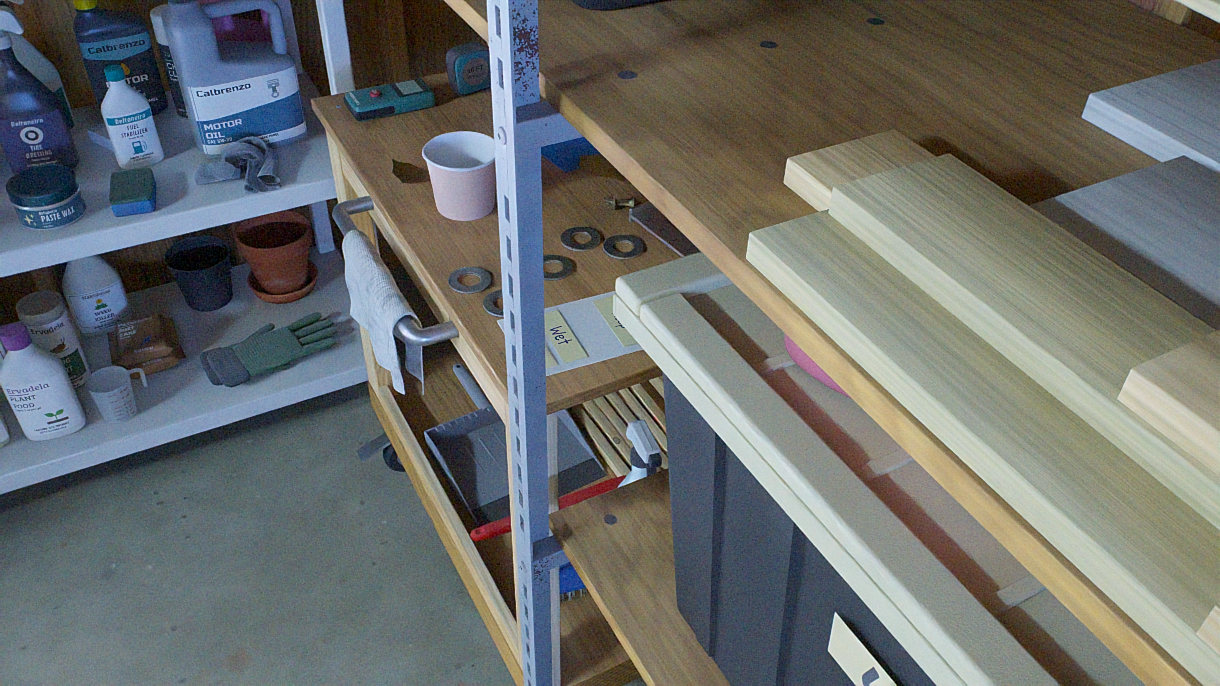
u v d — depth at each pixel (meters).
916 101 0.763
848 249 0.580
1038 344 0.491
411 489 2.021
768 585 0.779
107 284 2.067
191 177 1.781
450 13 2.332
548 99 0.782
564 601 1.591
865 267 0.567
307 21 2.187
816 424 0.699
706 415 0.731
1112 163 0.701
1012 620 0.582
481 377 1.223
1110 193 0.634
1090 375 0.474
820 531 0.640
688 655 0.991
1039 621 0.582
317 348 2.071
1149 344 0.493
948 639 0.559
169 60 1.859
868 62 0.811
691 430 0.822
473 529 1.694
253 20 1.939
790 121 0.733
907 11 0.892
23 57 1.763
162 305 2.204
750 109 0.746
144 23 1.844
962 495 0.484
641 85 0.770
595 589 1.047
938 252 0.547
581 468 1.796
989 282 0.527
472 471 1.786
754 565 0.807
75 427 1.903
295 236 2.245
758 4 0.894
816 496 0.635
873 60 0.814
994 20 0.882
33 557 1.871
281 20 1.769
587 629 1.554
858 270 0.565
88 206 1.703
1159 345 0.492
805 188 0.648
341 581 1.849
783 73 0.792
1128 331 0.500
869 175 0.642
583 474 1.788
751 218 0.636
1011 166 0.694
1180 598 0.403
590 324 1.185
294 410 2.179
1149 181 0.646
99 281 2.054
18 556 1.872
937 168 0.614
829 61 0.811
